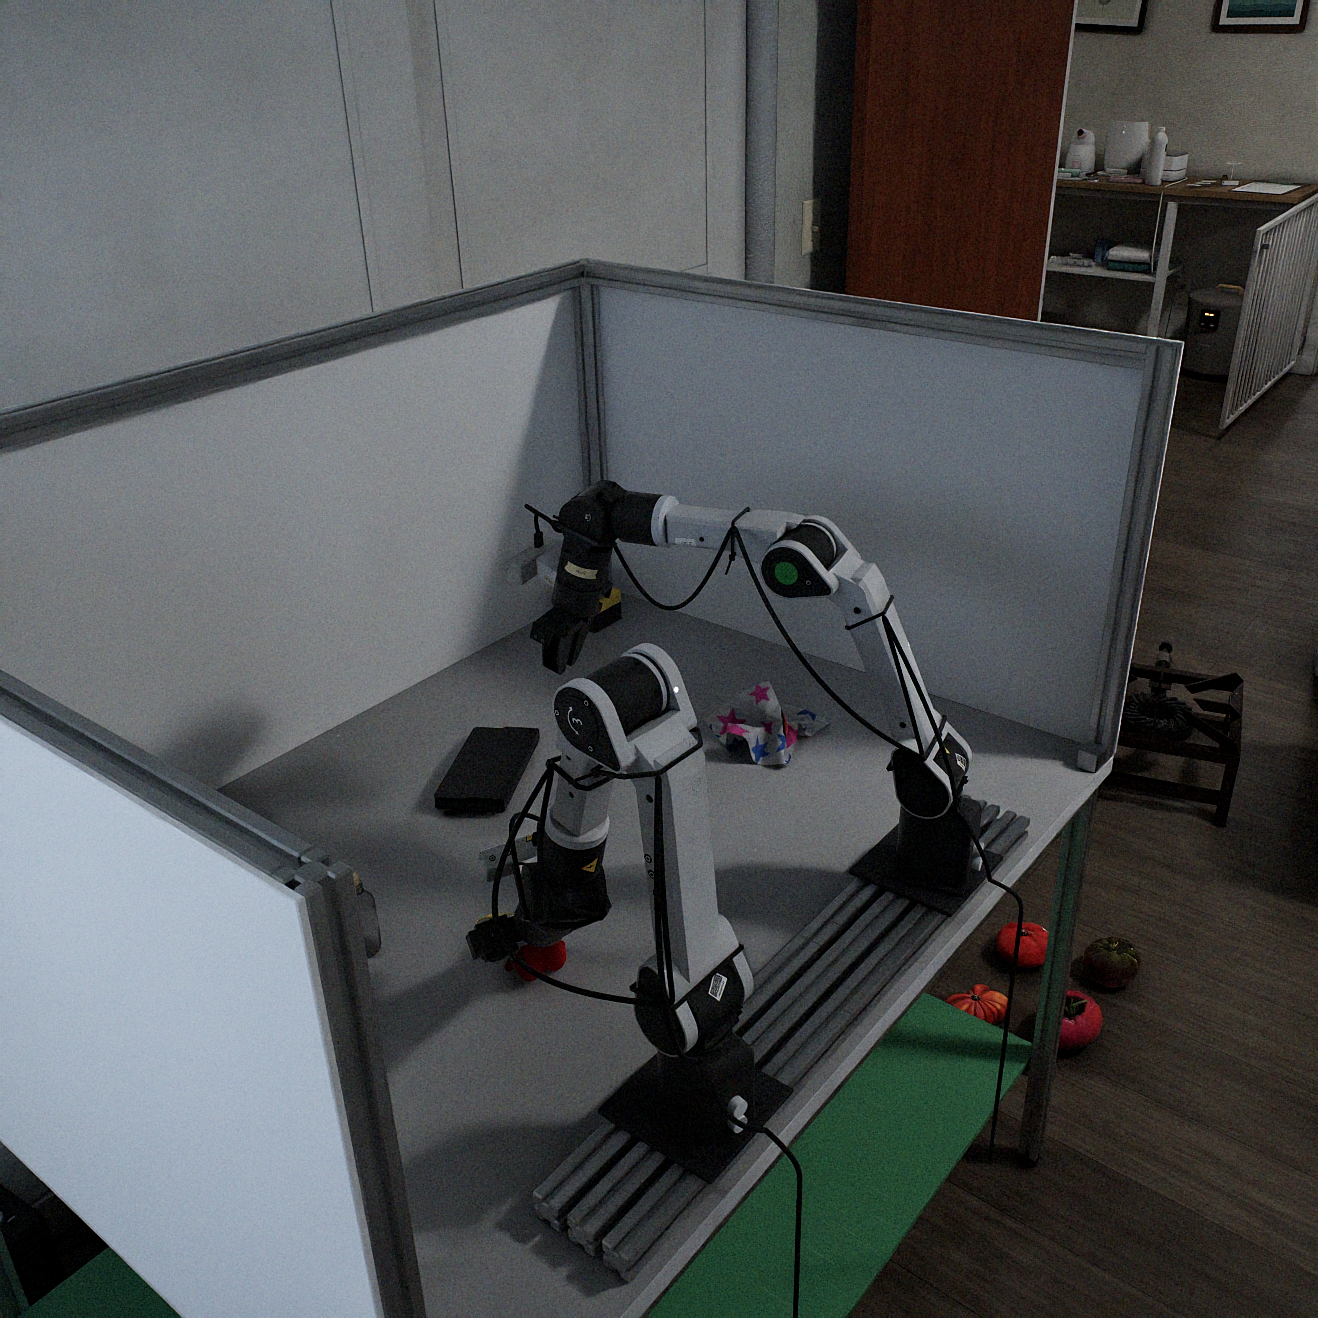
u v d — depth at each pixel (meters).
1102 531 1.639
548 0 2.226
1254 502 4.546
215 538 1.623
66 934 0.879
